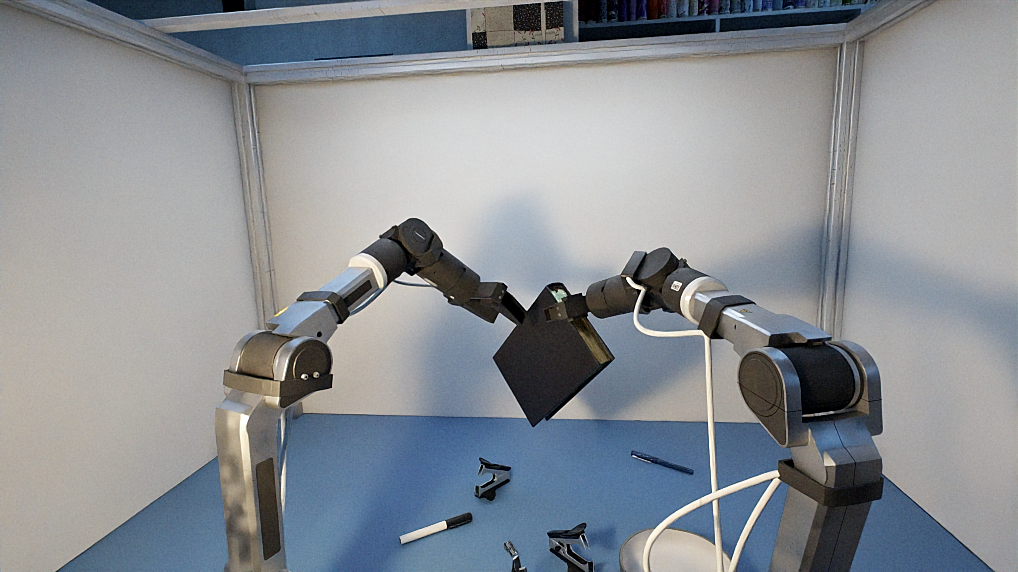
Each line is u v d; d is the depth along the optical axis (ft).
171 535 2.966
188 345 3.639
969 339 2.623
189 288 3.655
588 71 3.895
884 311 3.334
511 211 4.150
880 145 3.357
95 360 2.929
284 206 4.381
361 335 4.498
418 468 3.639
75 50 2.832
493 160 4.098
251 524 1.657
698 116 3.855
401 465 3.689
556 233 4.136
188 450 3.628
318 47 9.869
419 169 4.183
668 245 4.044
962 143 2.654
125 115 3.145
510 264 4.226
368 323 4.471
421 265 2.368
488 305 2.482
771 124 3.803
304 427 4.390
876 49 3.389
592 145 3.985
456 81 4.027
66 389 2.760
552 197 4.091
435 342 4.425
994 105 2.451
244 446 1.619
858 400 1.359
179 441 3.546
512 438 4.060
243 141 4.202
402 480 3.486
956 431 2.719
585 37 8.822
